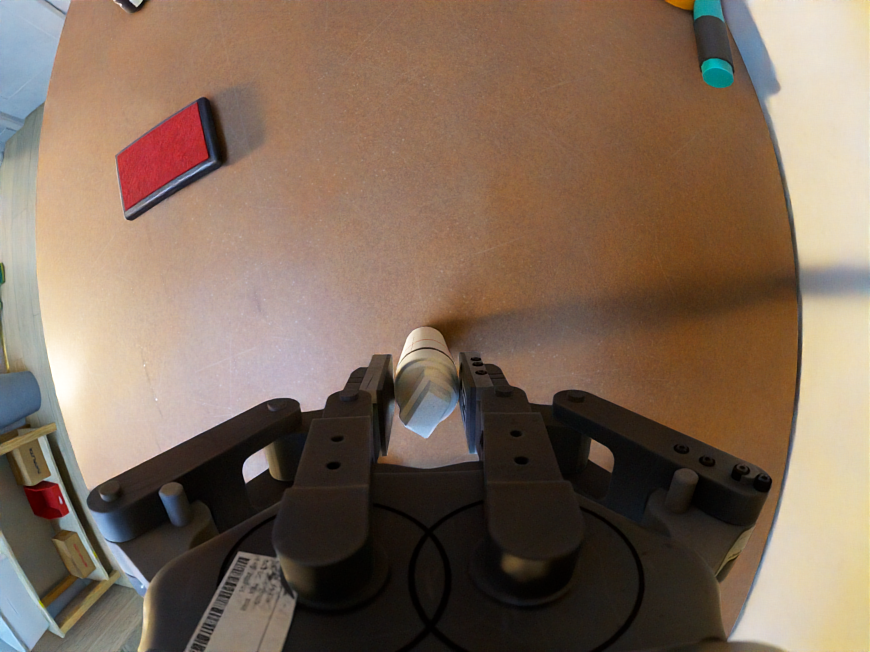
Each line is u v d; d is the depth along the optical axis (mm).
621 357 259
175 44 228
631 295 255
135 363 259
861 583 137
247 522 52
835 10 106
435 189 246
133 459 268
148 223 246
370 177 245
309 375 260
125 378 260
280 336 257
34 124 1048
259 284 253
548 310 256
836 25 112
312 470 57
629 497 70
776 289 254
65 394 262
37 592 896
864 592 130
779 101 218
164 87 233
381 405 106
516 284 254
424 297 254
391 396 133
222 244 249
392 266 252
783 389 265
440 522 53
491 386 103
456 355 259
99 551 1293
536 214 248
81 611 937
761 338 259
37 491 1037
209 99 236
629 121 240
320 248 250
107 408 263
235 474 73
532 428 69
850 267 189
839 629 141
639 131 241
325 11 229
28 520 1041
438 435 265
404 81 237
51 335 256
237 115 238
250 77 235
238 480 74
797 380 275
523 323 256
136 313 254
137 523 50
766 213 246
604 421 79
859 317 184
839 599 157
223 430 79
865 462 170
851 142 151
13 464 991
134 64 229
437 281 253
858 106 130
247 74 234
